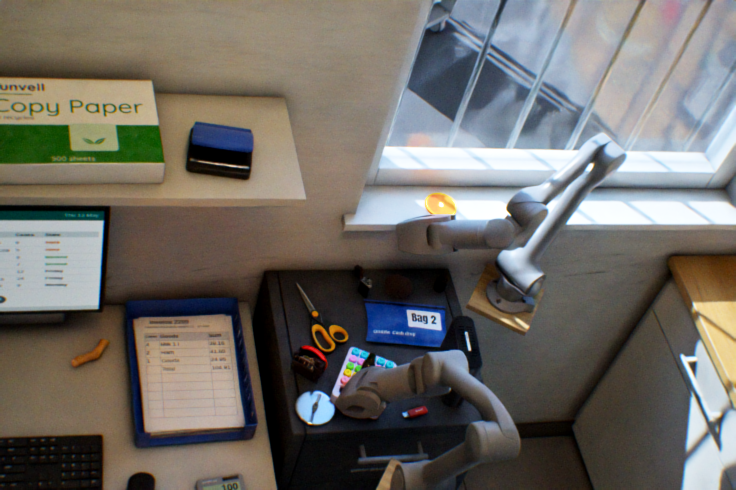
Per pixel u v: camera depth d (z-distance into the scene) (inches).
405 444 93.63
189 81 80.37
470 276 106.38
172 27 76.29
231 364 95.98
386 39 80.82
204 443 91.59
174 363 94.78
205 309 99.37
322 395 91.01
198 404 92.64
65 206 80.33
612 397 122.75
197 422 91.47
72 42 75.70
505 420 70.36
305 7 77.11
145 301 96.74
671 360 111.25
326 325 95.94
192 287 99.40
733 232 109.08
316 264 100.24
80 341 95.54
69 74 77.80
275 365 94.67
